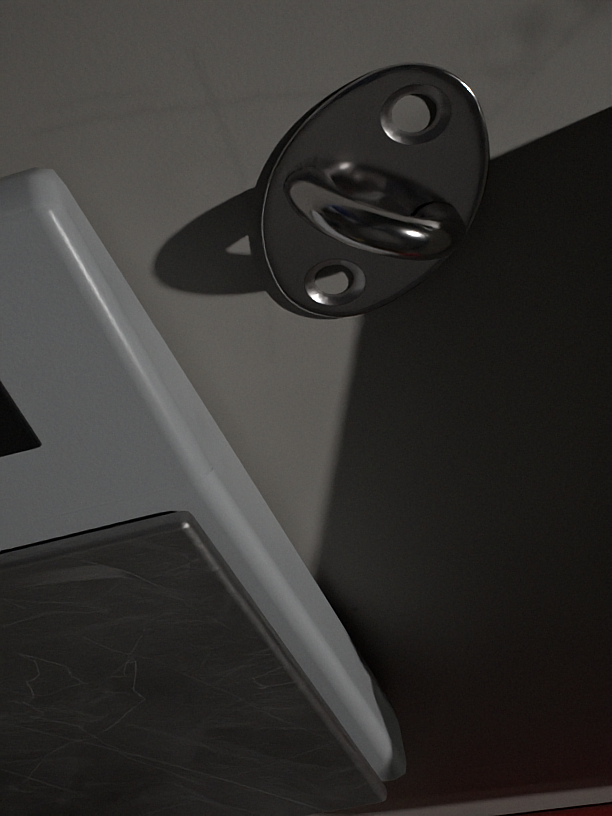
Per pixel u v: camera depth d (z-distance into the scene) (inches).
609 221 5.81
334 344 6.37
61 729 7.13
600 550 7.95
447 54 5.08
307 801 8.04
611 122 5.38
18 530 5.98
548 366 6.57
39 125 5.26
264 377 6.54
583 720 9.79
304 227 5.66
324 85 5.17
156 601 6.13
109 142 5.34
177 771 7.63
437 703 9.48
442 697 9.41
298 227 5.66
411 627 8.61
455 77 5.10
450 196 5.56
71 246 5.05
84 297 5.16
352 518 7.58
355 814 11.02
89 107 5.20
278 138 5.36
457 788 10.68
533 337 6.39
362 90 5.11
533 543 7.86
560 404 6.82
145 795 7.87
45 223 4.97
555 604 8.44
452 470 7.24
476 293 6.13
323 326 6.26
